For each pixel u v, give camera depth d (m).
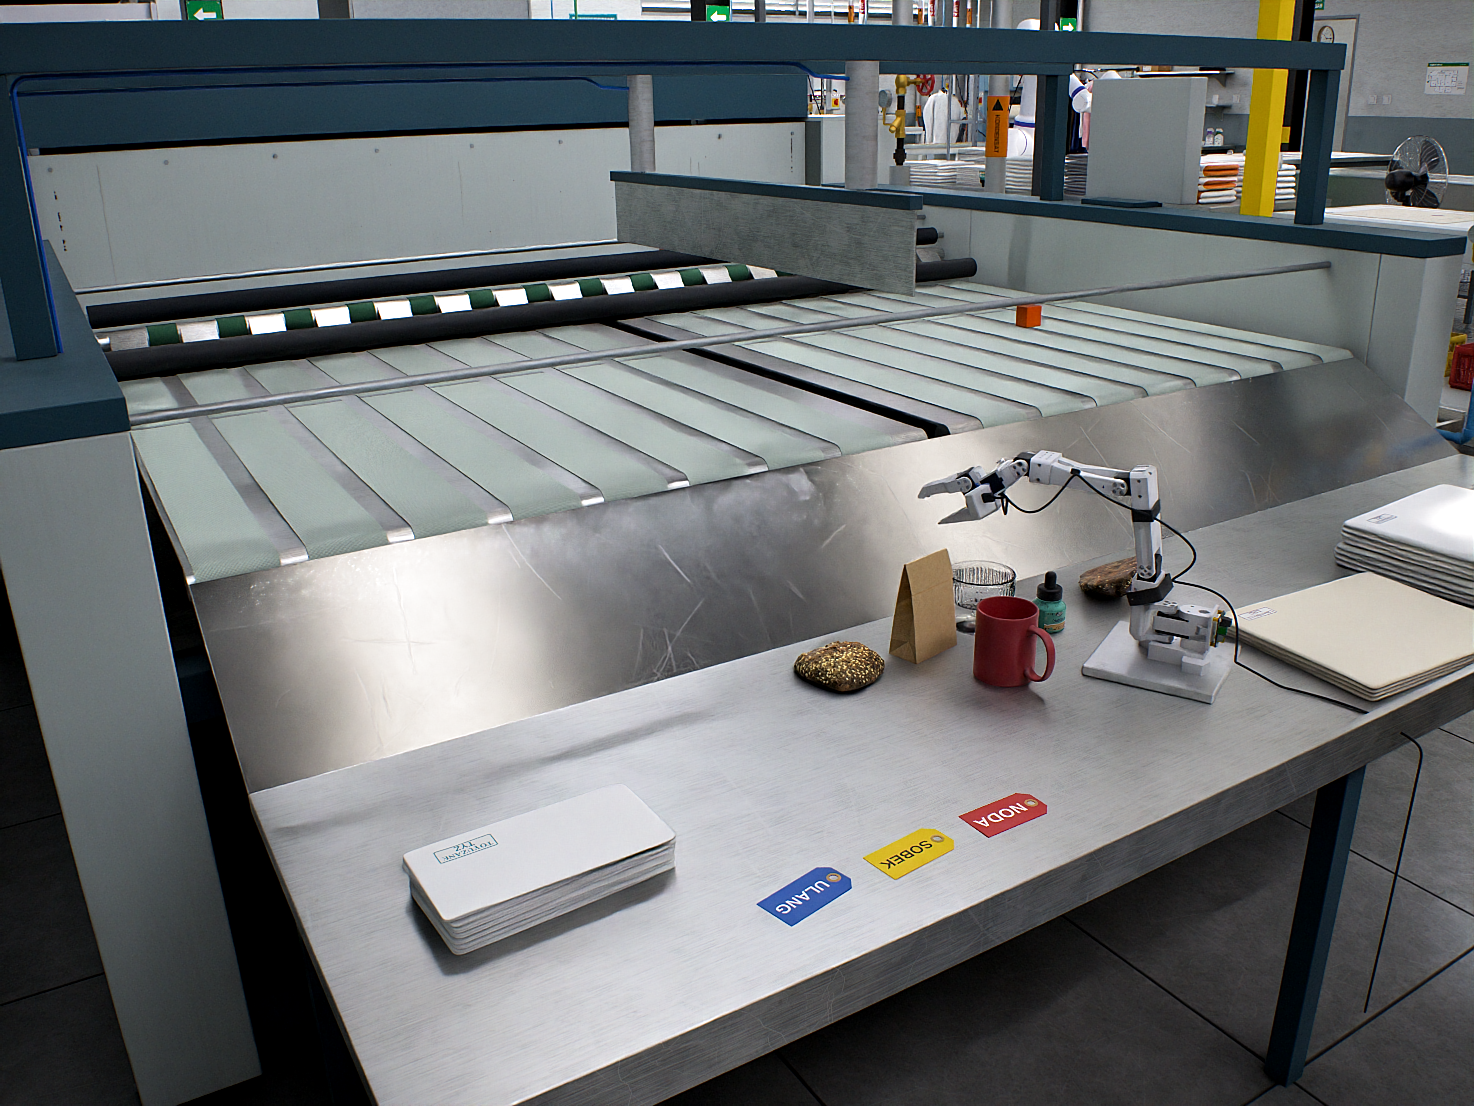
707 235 2.693
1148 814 1.230
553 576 1.693
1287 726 1.463
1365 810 2.374
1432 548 1.821
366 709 1.475
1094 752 1.418
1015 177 6.273
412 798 1.351
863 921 1.134
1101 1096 1.705
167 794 1.482
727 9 8.077
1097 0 14.687
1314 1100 1.679
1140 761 1.396
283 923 2.111
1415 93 11.564
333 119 3.629
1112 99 3.431
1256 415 2.445
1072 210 3.437
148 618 1.411
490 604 1.632
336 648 1.523
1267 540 2.078
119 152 3.365
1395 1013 1.836
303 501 1.801
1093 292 2.397
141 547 1.384
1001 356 2.719
